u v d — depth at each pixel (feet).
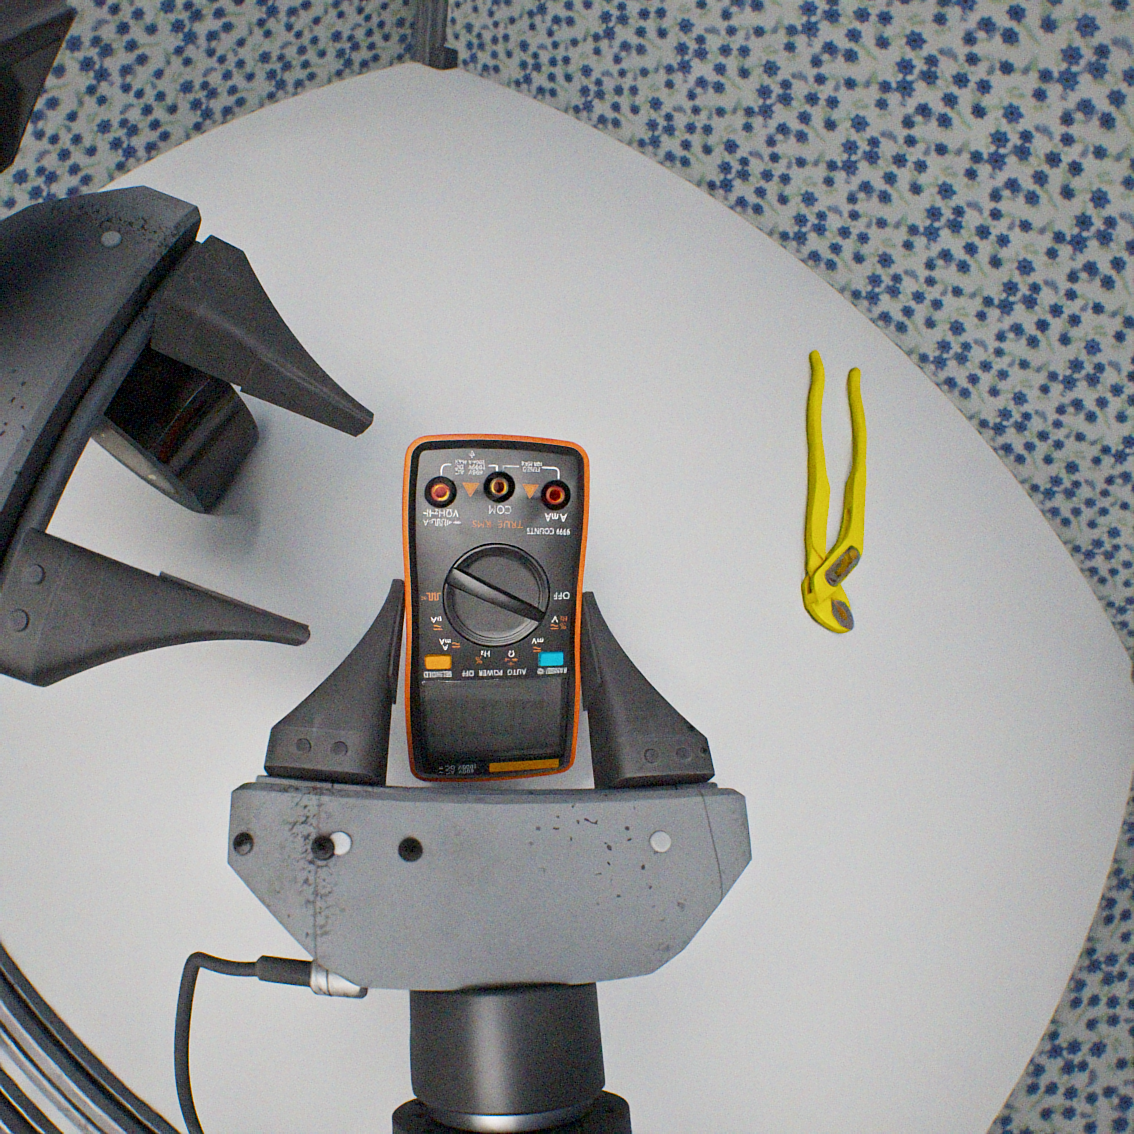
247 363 0.424
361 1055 0.626
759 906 0.828
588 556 0.962
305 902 0.324
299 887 0.330
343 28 1.164
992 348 1.170
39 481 0.279
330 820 0.368
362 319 1.026
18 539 0.264
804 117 1.043
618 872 0.386
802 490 1.118
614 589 0.953
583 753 0.857
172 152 1.121
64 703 0.686
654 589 0.969
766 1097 0.701
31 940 0.532
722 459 1.093
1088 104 0.485
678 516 1.026
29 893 0.561
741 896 0.829
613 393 1.087
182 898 0.647
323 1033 0.626
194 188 1.079
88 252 0.272
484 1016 0.291
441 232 1.154
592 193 1.325
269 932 0.665
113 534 0.790
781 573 1.039
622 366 1.116
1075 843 1.025
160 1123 0.466
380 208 1.150
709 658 0.951
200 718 0.744
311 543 0.868
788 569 1.046
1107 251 0.704
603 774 0.505
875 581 1.091
